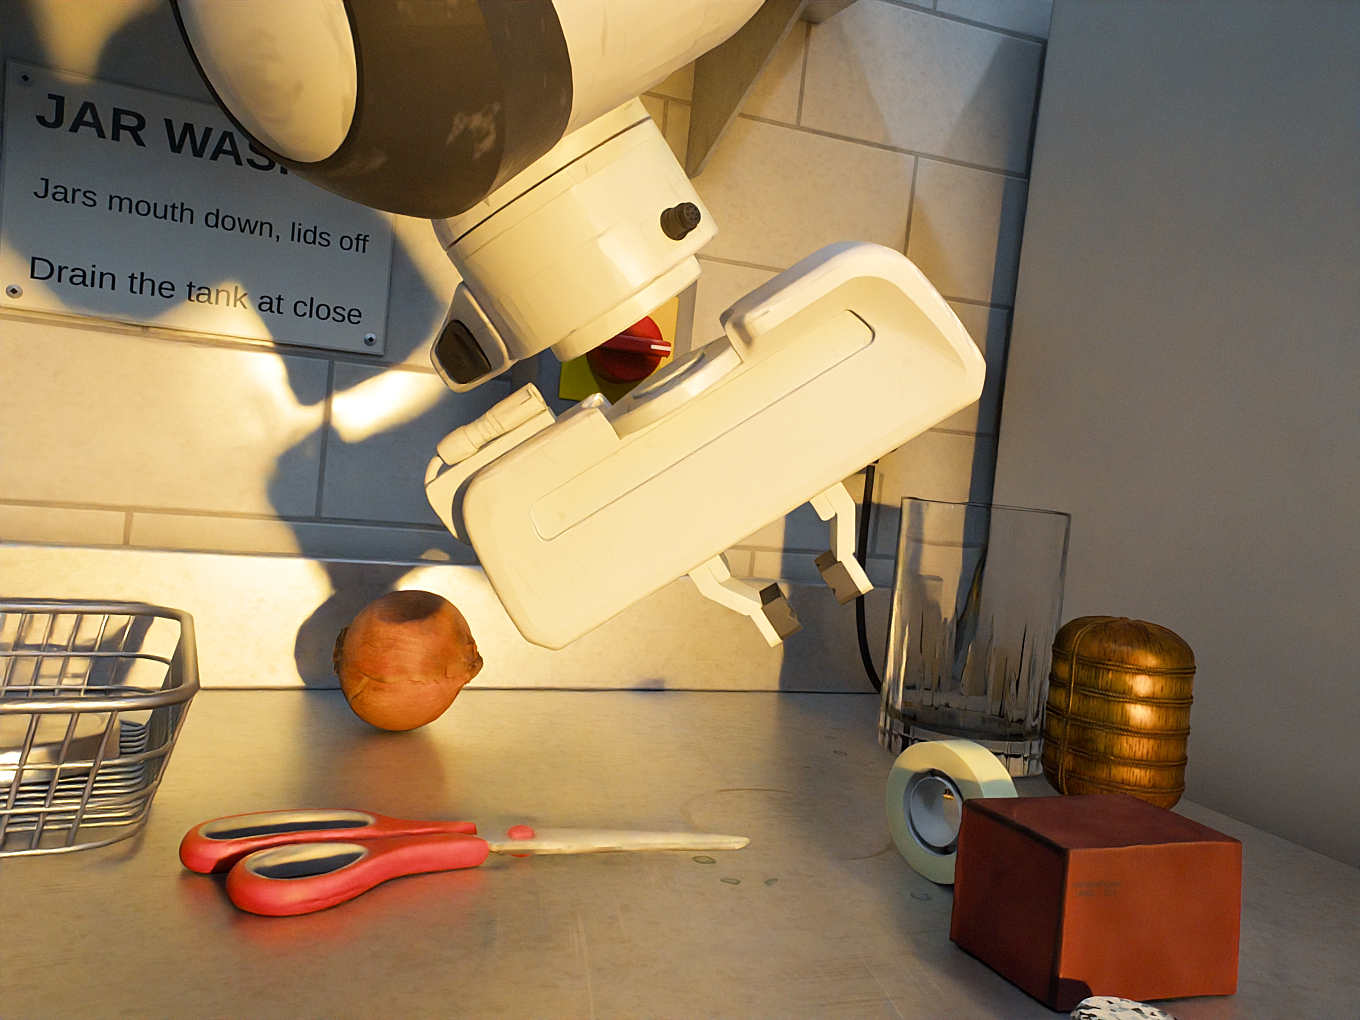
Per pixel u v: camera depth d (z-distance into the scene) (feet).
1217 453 2.278
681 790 1.866
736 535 1.432
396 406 2.407
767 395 1.399
